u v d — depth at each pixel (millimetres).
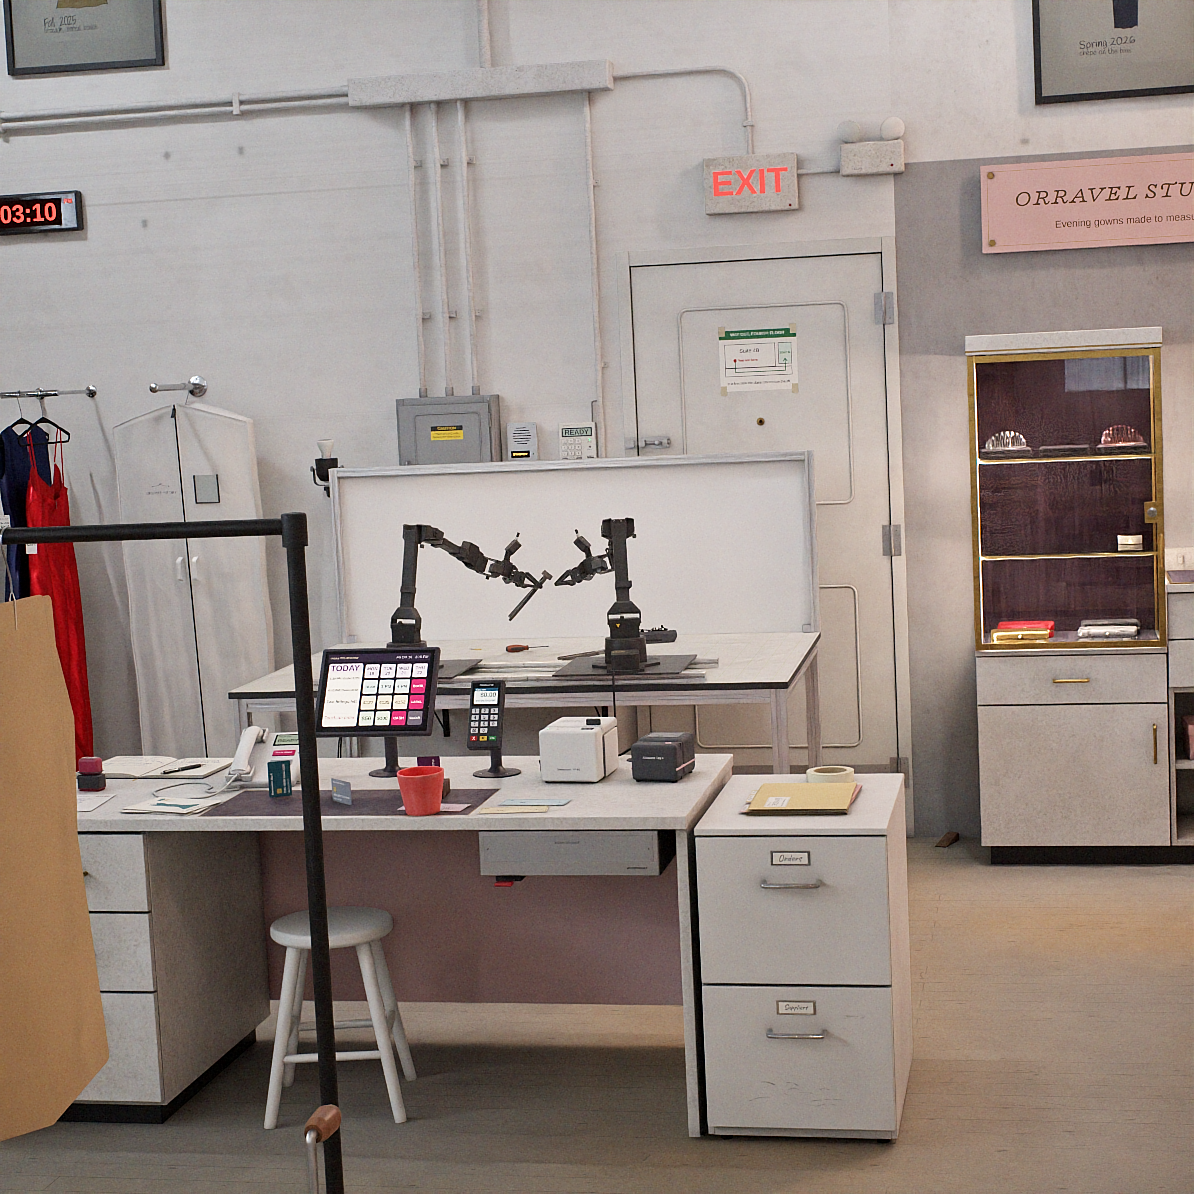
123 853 4978
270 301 8022
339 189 7923
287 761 5139
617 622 6472
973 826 7722
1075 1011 5639
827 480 7686
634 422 7790
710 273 7687
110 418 8198
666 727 7901
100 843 4987
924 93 7475
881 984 4672
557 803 4906
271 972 5727
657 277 7726
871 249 7557
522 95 7700
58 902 3372
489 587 7562
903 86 7487
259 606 8003
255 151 7970
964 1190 4467
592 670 6402
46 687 3349
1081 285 7443
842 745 7775
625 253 7729
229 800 5128
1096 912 6618
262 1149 4900
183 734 8129
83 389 8206
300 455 8065
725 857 4709
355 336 7973
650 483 7418
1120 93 7321
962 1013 5667
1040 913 6637
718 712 7857
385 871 5633
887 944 4659
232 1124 5076
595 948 5543
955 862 7355
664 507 7418
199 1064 5254
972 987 5895
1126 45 7315
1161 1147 4655
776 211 7620
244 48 7935
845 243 7573
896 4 7461
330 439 7823
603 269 7763
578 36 7689
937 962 6154
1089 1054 5290
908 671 7695
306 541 3169
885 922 4655
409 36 7809
